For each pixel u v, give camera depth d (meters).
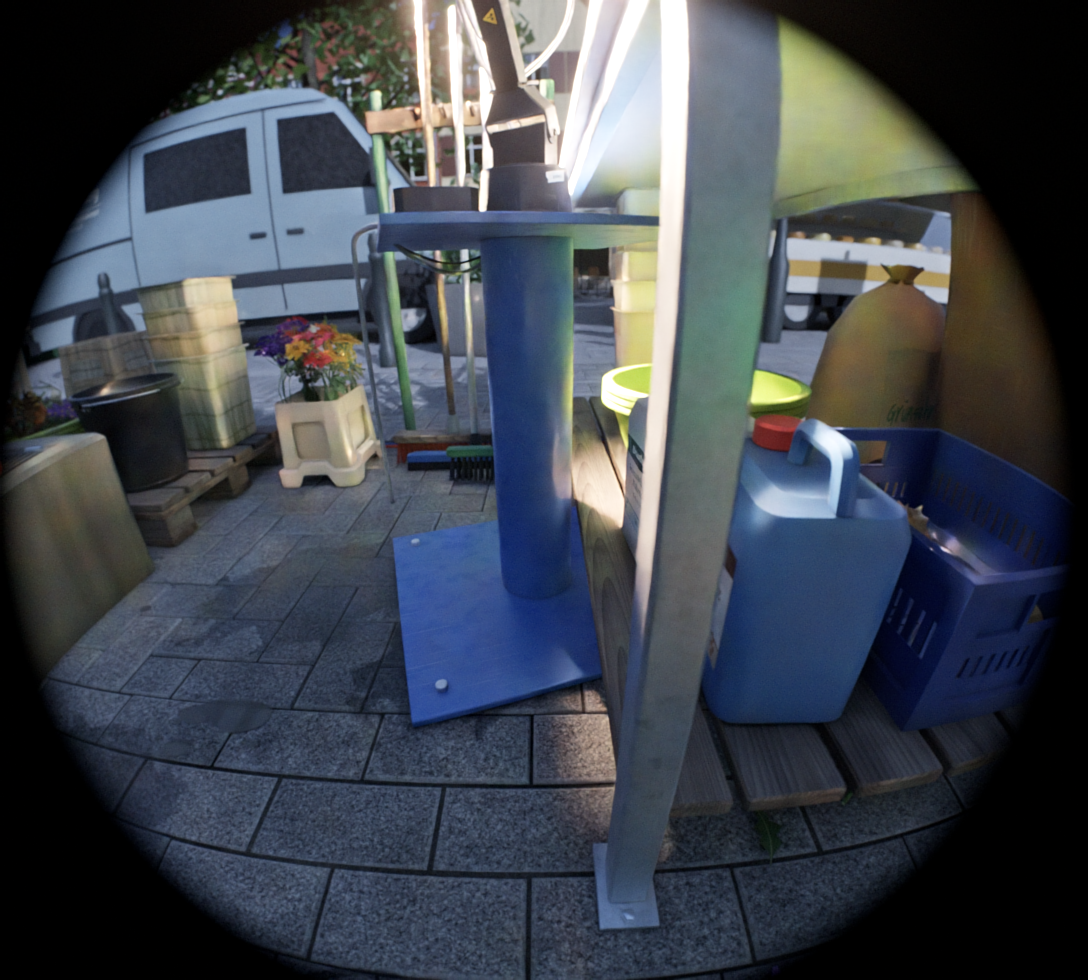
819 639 0.359
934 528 0.677
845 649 0.362
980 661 0.364
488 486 1.403
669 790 0.336
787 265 3.941
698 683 0.287
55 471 0.739
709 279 0.188
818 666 0.372
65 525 0.761
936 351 0.987
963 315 0.775
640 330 1.174
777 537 0.327
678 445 0.219
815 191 0.965
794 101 0.453
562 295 0.668
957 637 0.339
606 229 0.549
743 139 0.165
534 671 0.713
